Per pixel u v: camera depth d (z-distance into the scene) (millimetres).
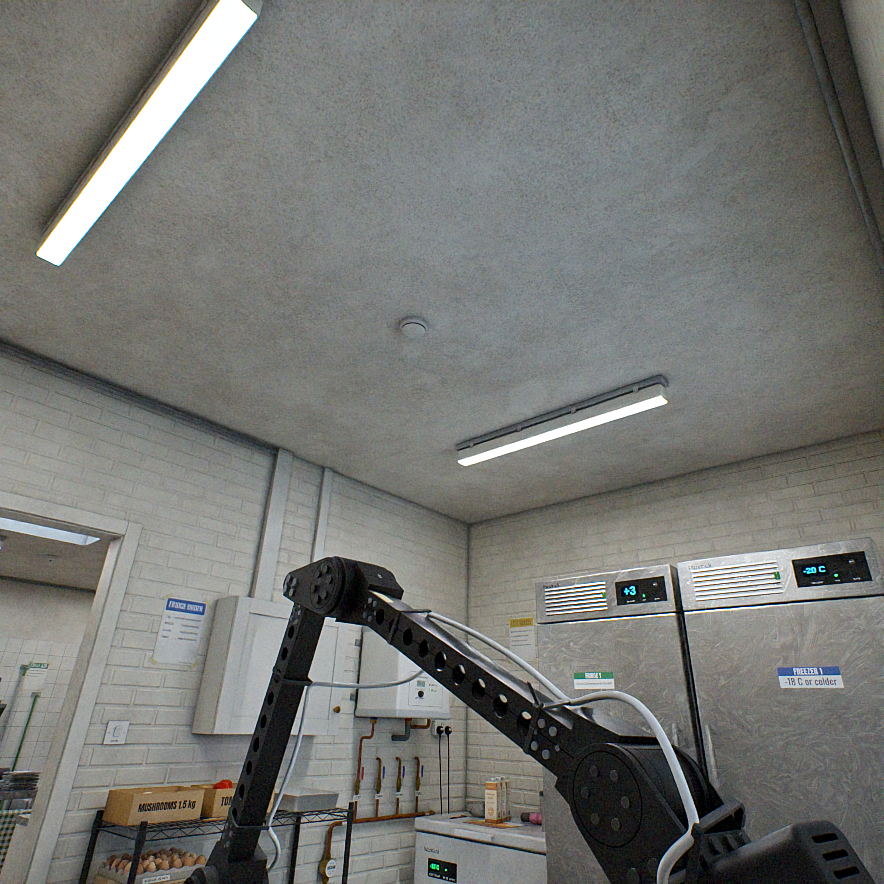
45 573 6788
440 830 3231
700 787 373
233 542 3151
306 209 1862
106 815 2349
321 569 684
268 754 716
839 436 3139
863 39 1091
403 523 4156
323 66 1460
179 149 1685
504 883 2906
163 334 2496
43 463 2589
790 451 3303
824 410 2897
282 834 2941
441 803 3664
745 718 2287
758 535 3264
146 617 2732
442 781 3797
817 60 1373
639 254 1992
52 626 7196
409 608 618
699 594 2551
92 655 2523
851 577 2218
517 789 3689
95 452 2758
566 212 1840
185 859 2316
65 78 1515
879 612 2129
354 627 3597
